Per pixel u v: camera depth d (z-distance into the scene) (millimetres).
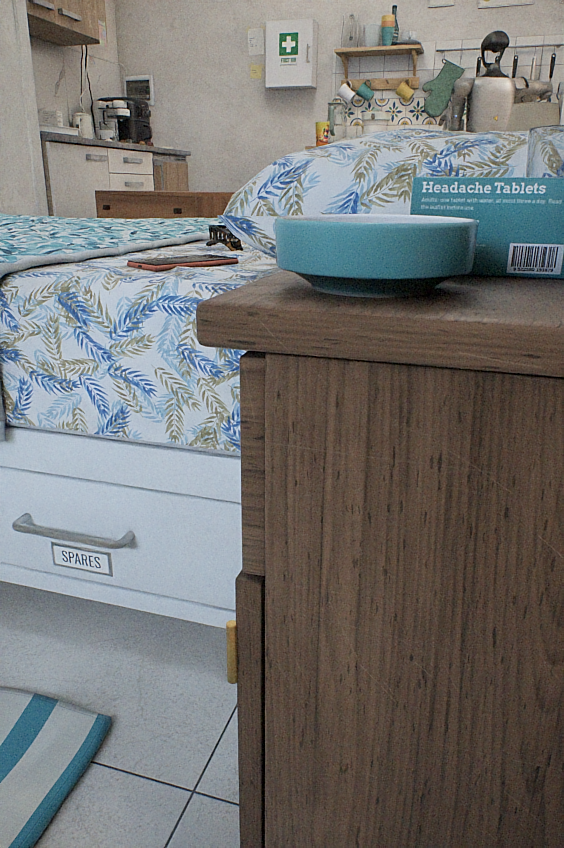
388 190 691
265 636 353
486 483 287
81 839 661
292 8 3992
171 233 1453
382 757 355
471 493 291
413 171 686
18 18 2762
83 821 679
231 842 659
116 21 4334
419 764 349
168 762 750
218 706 831
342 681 347
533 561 292
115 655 920
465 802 348
